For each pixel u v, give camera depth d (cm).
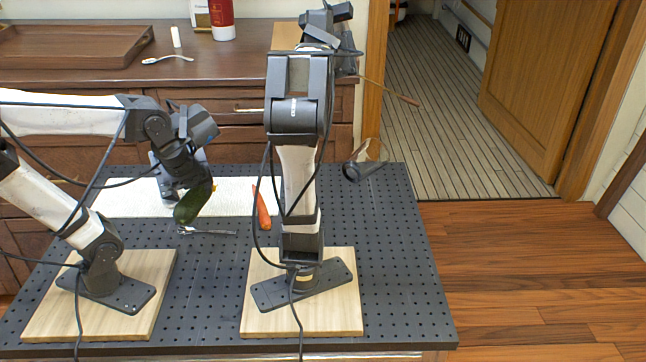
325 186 125.2
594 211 228.2
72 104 68.7
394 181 127.1
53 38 154.6
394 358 90.0
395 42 434.1
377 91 196.9
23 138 139.6
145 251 102.2
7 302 183.9
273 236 108.9
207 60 141.4
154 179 127.2
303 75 73.0
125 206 117.5
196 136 85.5
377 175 129.5
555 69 233.1
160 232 110.1
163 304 92.6
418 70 378.5
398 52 412.5
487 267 198.9
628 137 216.5
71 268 96.7
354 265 98.7
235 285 96.6
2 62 133.8
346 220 113.6
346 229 110.9
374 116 203.6
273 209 116.5
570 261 202.0
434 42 433.9
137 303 89.2
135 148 143.7
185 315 90.4
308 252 90.6
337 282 93.5
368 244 106.7
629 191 214.6
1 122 64.4
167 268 98.0
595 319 177.1
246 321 86.9
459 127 300.1
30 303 92.9
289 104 69.4
